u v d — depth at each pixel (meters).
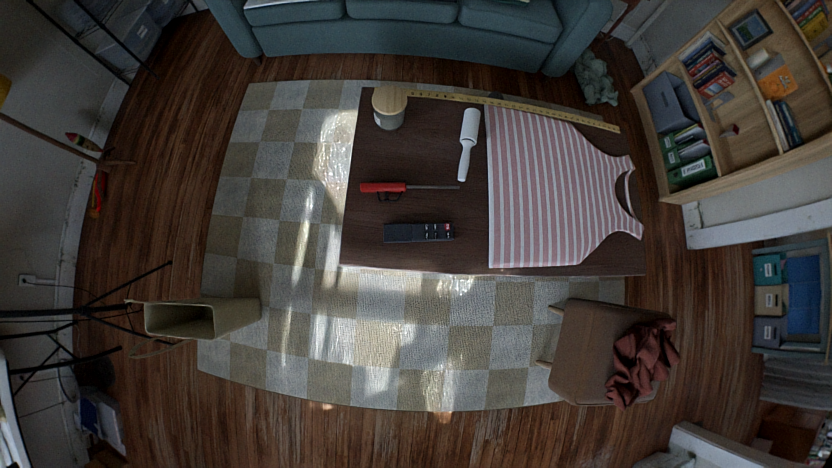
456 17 0.902
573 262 0.608
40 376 0.575
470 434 0.874
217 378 0.913
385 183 0.625
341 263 0.611
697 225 0.978
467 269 0.609
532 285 1.011
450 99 0.709
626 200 0.651
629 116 1.230
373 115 0.700
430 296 1.005
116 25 0.954
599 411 0.868
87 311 0.569
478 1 0.828
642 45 1.281
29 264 0.658
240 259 1.031
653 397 0.575
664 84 0.996
